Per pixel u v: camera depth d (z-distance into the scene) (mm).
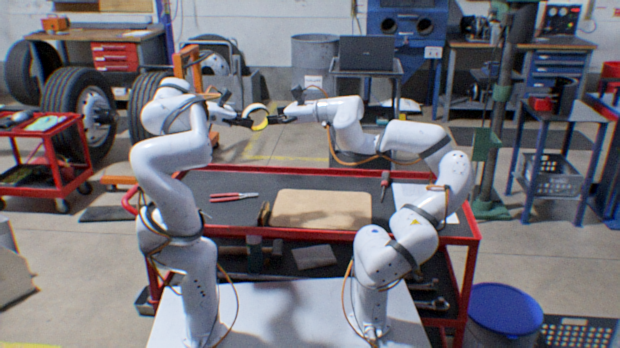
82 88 3887
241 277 1894
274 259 2019
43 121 3356
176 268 1192
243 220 1676
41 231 3257
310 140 4865
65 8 5916
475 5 5488
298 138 4918
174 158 1034
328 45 5243
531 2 2693
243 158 4432
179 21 5872
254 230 1585
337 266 1995
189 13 5821
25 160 4383
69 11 5945
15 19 6049
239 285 1528
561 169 3542
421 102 6017
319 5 5644
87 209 3479
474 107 5322
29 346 2300
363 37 3211
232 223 1657
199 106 1109
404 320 1382
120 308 2549
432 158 1329
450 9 5531
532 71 5596
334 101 1460
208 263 1187
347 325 1363
